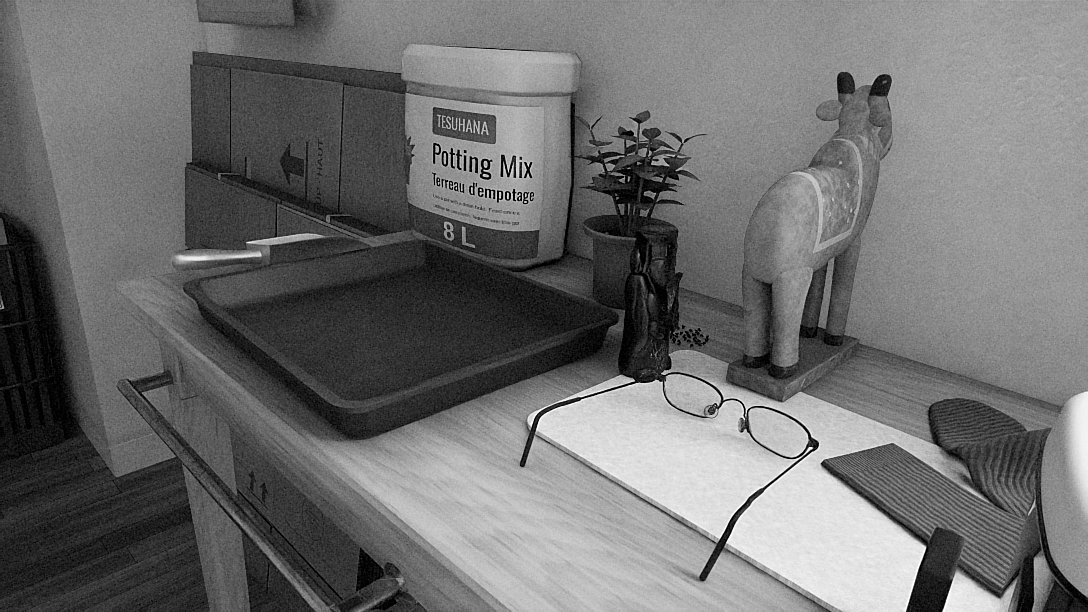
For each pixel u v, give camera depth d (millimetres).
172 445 624
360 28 1157
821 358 584
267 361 535
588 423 495
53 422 1823
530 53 728
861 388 574
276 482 1323
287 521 1302
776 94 682
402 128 1042
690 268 799
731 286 766
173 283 738
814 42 645
